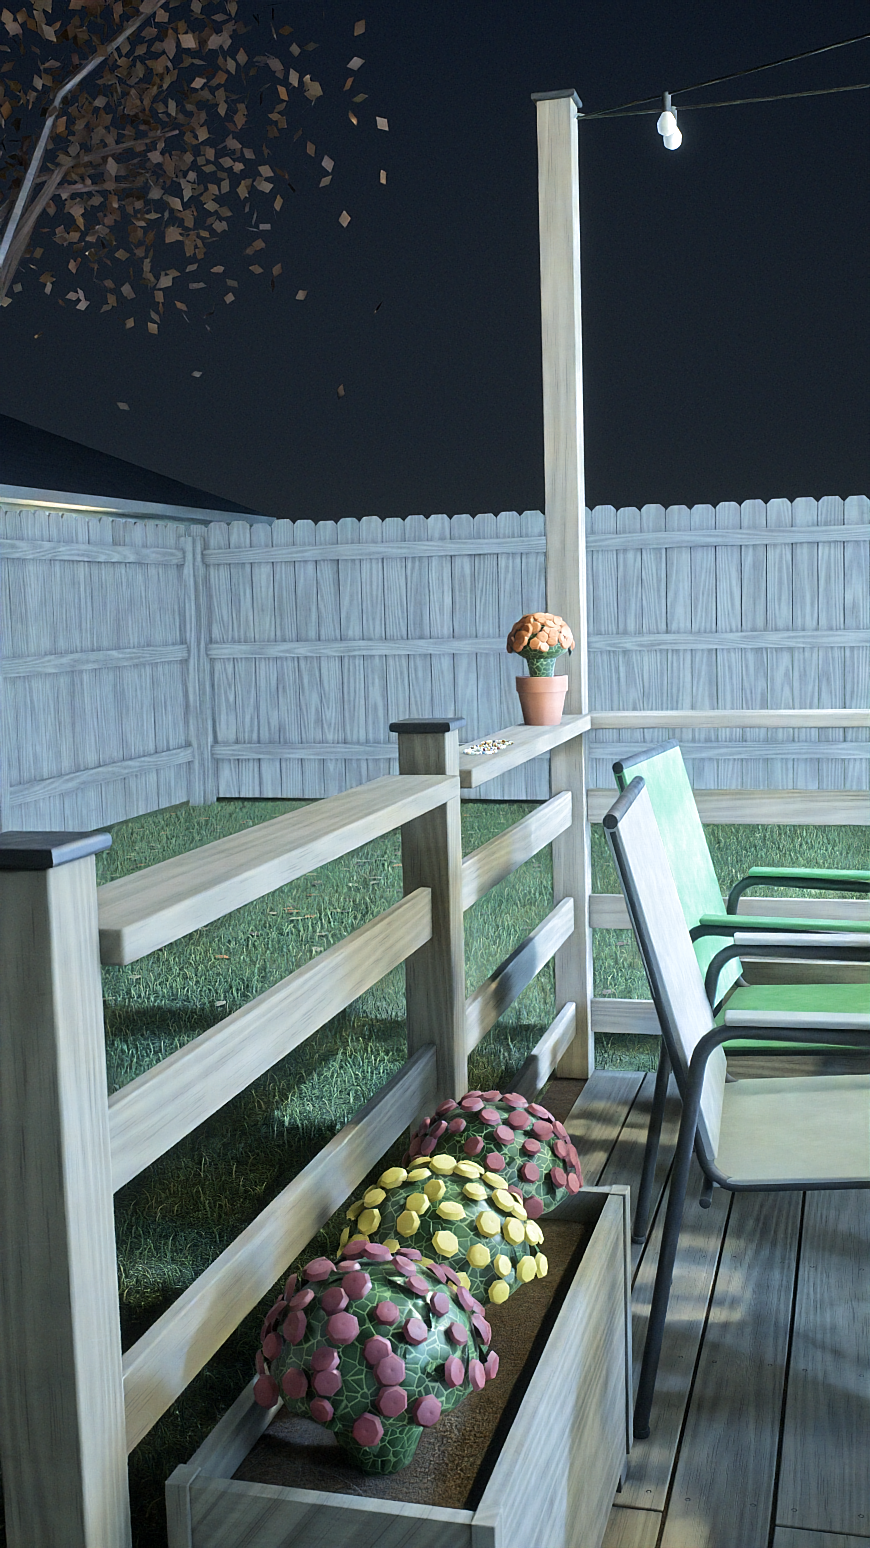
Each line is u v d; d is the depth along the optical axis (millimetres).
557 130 3835
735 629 9100
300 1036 2070
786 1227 3089
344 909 6474
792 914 3926
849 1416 2370
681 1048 2280
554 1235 2168
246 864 1798
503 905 6465
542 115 3841
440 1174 1840
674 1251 2286
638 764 3076
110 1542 1472
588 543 9233
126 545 9133
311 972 2112
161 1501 2202
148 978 5354
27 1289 1416
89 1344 1433
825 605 8952
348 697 9776
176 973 5389
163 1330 1669
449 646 9526
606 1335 2051
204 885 1669
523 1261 1779
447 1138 2045
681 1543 2063
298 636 9821
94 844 1421
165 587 9647
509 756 3040
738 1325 2679
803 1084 2690
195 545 9839
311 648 9763
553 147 3842
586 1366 1901
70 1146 1400
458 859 2751
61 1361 1415
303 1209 2081
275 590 9829
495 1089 4032
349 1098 3942
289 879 1870
